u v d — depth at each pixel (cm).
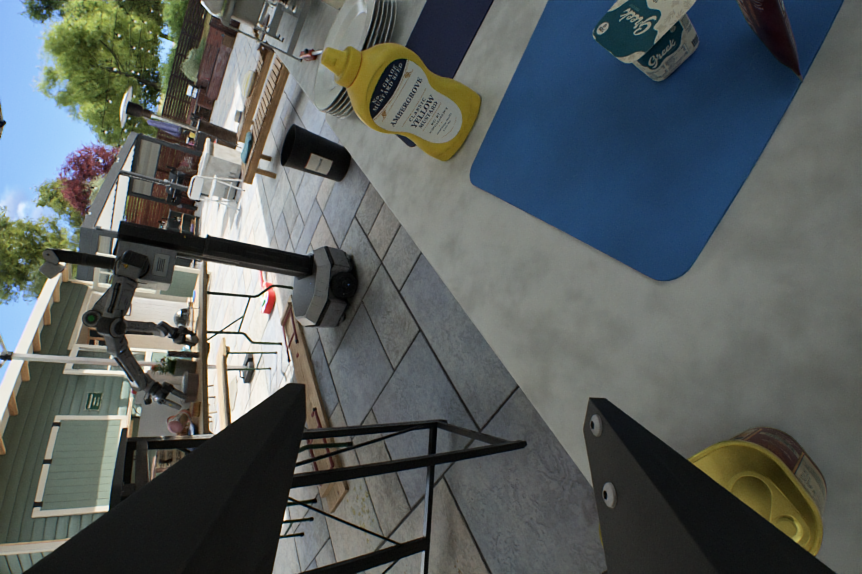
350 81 38.4
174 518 5.9
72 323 591.8
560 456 111.2
